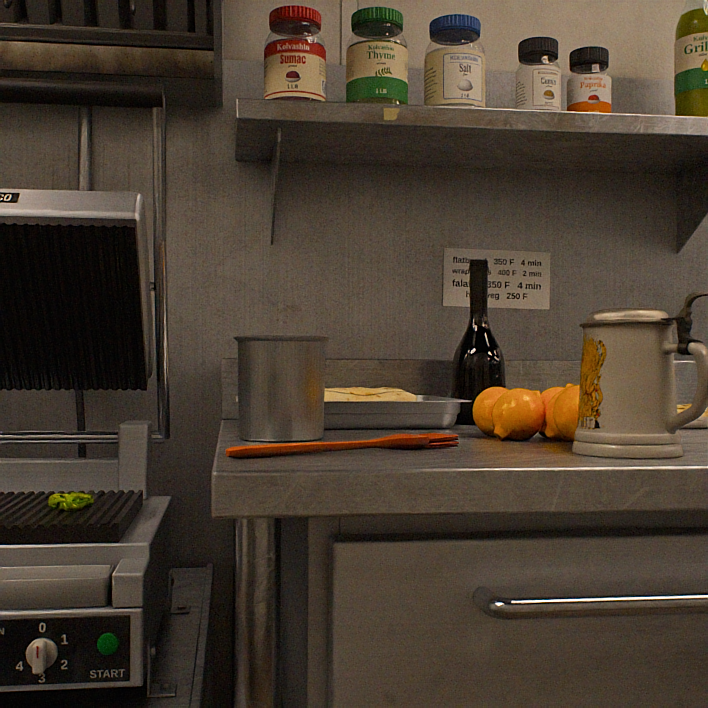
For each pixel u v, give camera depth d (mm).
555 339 1610
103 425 1510
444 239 1587
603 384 893
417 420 1269
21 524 944
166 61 1381
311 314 1556
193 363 1530
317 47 1380
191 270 1531
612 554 824
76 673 862
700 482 809
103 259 1109
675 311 1639
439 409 1269
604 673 821
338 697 791
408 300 1577
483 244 1596
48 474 1266
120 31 1403
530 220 1607
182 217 1531
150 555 946
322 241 1560
